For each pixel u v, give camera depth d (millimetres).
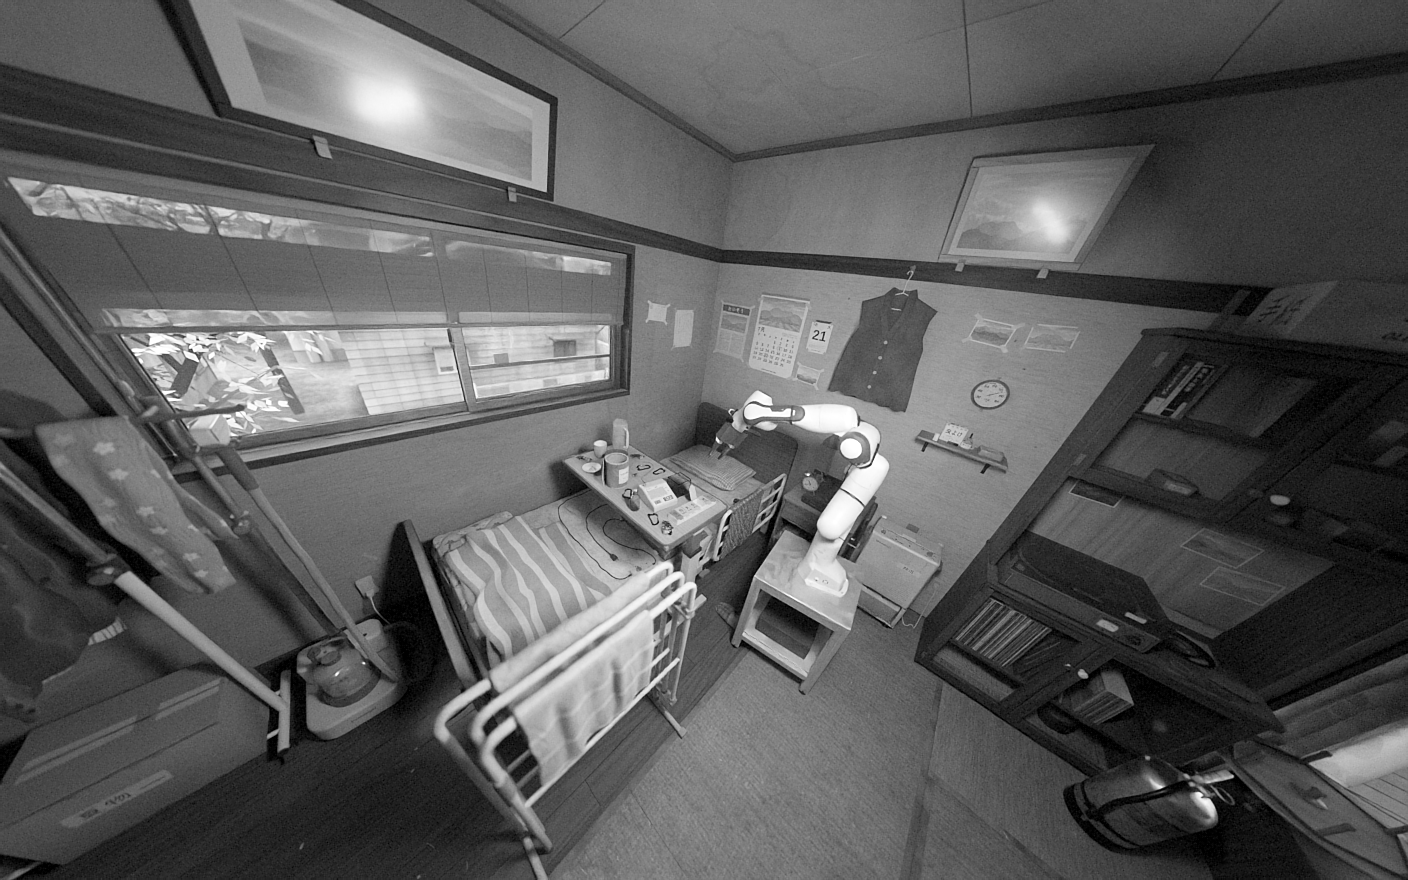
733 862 941
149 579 808
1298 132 767
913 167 1335
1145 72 832
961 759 1241
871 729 1317
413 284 1093
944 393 1508
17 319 616
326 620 1096
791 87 1163
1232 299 895
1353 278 772
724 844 975
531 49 1035
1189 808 866
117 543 752
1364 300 657
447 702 1220
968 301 1348
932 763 1222
